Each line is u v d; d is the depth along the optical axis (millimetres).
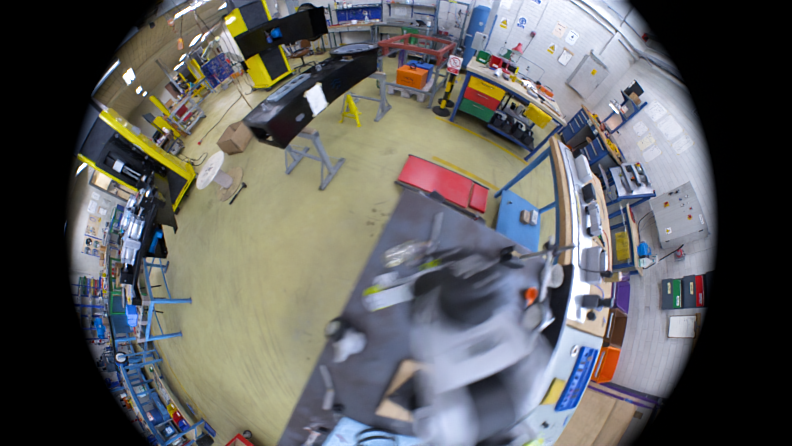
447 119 1856
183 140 2074
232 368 847
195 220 1341
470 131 1802
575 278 394
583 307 347
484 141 1759
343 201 1440
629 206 737
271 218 1376
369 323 360
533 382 54
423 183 1390
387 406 271
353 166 1561
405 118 1822
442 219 447
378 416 268
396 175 1535
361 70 1106
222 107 2331
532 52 1396
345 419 255
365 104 1920
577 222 472
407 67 1681
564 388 248
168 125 1640
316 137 1038
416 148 1654
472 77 1191
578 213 488
